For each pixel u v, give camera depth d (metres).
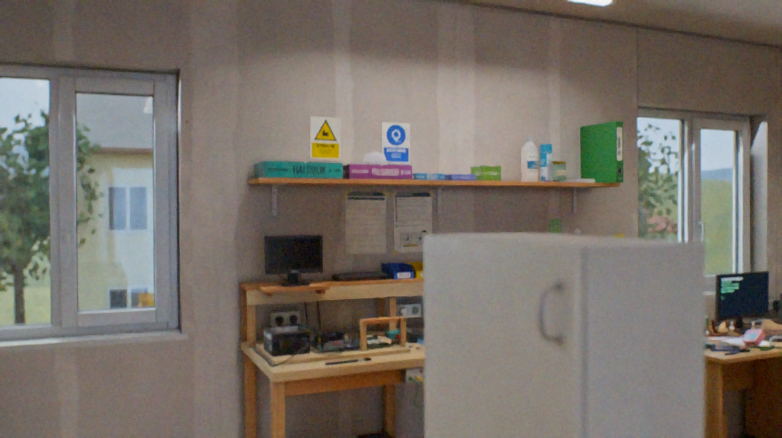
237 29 2.995
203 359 2.949
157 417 2.875
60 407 2.724
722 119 4.318
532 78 3.613
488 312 1.407
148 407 2.860
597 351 1.159
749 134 4.406
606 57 3.810
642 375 1.200
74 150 2.833
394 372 2.664
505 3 3.478
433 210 3.386
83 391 2.759
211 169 2.957
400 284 3.130
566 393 1.168
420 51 3.351
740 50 4.236
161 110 2.969
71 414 2.741
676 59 4.020
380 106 3.269
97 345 2.779
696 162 4.228
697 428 1.255
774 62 4.363
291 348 2.692
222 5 2.968
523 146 3.459
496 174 3.324
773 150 4.363
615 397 1.176
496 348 1.379
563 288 1.174
